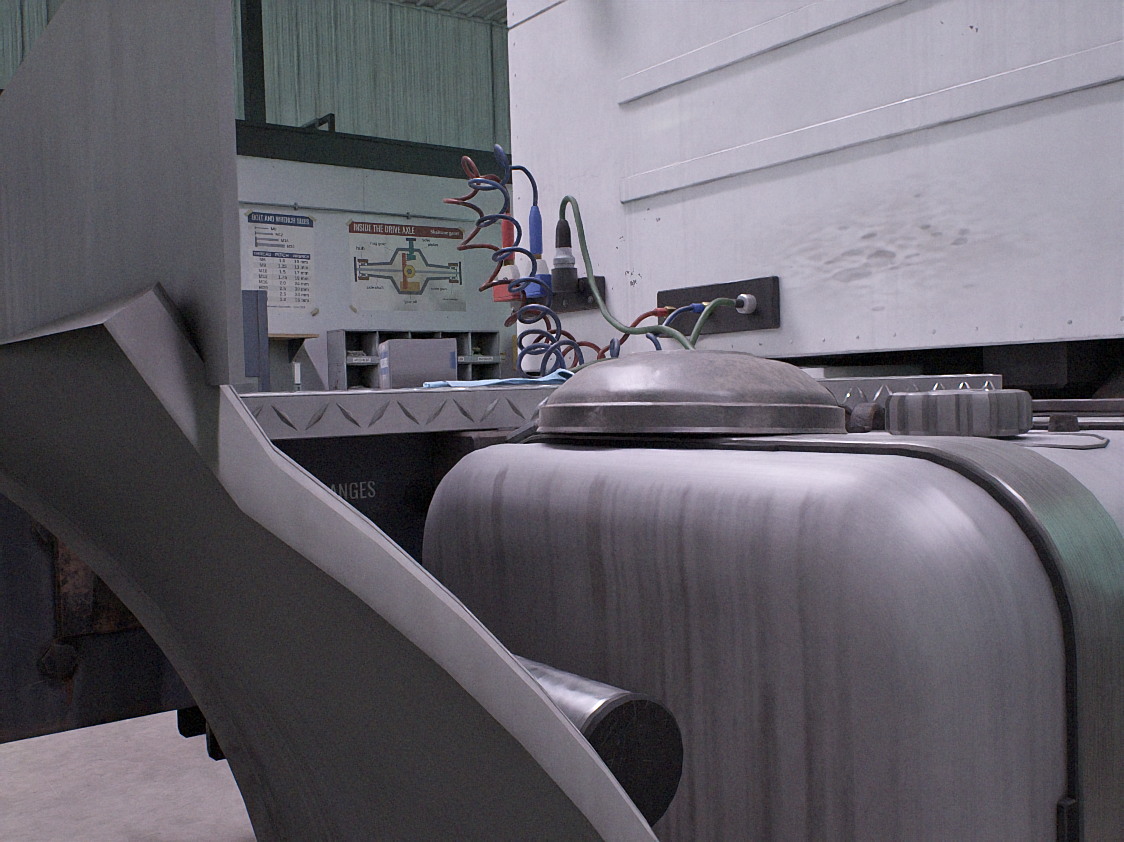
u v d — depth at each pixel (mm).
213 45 261
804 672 676
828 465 686
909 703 612
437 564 1037
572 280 2693
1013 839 604
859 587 636
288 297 6805
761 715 707
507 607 948
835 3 2102
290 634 534
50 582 992
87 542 827
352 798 691
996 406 851
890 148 2023
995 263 1861
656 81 2526
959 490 661
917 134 1975
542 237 2932
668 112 2509
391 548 315
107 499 557
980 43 1867
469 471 998
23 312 464
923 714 606
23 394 461
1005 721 600
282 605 488
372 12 12296
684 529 754
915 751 610
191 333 284
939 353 3564
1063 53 1750
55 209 406
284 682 648
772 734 700
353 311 7072
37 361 398
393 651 409
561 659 886
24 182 451
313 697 614
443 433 1211
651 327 2288
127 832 2626
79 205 376
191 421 269
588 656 856
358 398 1108
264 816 912
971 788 597
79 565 995
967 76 1889
